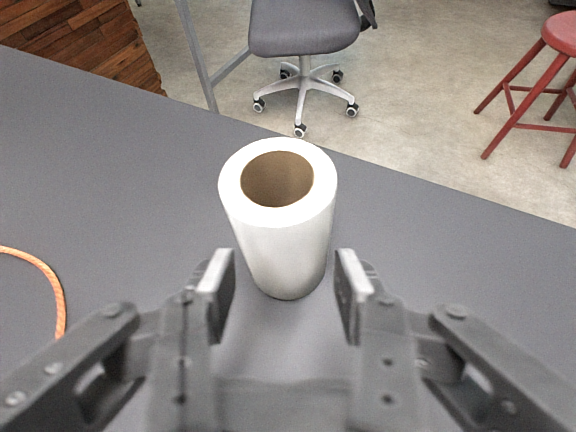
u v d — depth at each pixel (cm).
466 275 21.9
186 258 24.1
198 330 7.1
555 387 6.2
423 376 8.7
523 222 23.9
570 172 122.3
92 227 26.3
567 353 18.7
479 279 21.6
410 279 22.0
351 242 23.9
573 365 18.3
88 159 31.1
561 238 23.0
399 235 24.0
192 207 26.8
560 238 23.0
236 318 21.2
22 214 27.6
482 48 175.1
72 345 7.3
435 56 173.6
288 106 156.9
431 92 155.9
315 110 153.7
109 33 103.7
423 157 131.7
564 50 95.0
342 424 5.5
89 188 28.9
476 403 8.0
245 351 20.0
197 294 9.4
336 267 13.0
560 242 22.8
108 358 8.2
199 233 25.3
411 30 191.1
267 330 20.6
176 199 27.5
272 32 110.8
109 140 32.5
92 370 19.9
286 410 5.8
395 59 174.4
